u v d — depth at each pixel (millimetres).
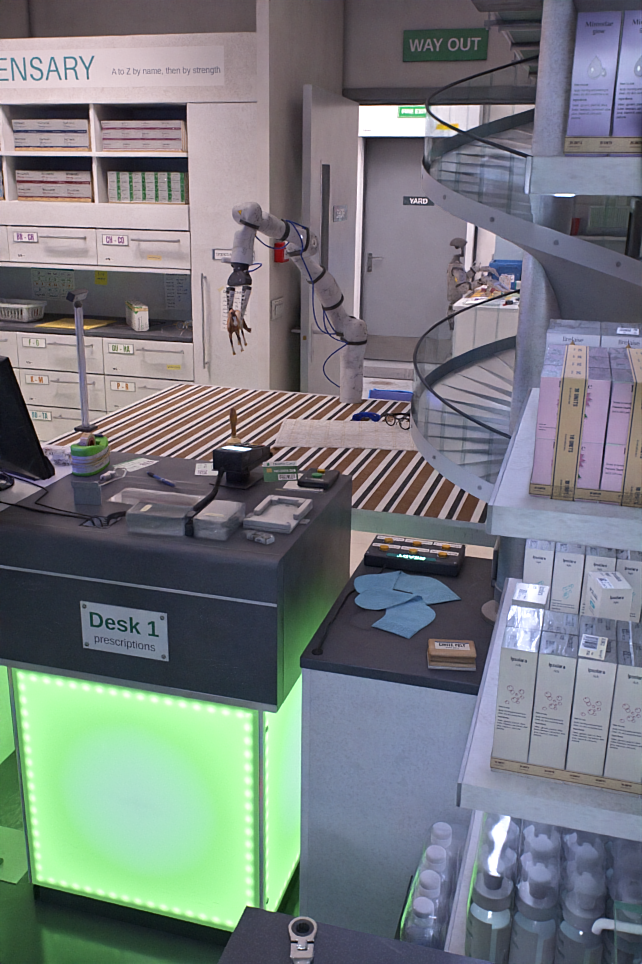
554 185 774
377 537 2340
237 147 4115
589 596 1128
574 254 1530
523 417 1201
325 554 2163
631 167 754
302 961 969
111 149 4334
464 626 1950
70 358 4661
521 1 1936
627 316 1745
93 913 2252
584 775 956
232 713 1950
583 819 940
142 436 3155
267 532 1958
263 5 3827
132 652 1960
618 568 1174
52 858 2222
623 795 951
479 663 1800
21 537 1958
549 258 1577
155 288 4963
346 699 1818
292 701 2144
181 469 2377
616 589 1084
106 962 2116
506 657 943
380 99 4973
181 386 3933
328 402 3687
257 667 1887
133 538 1914
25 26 5357
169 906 2161
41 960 2119
